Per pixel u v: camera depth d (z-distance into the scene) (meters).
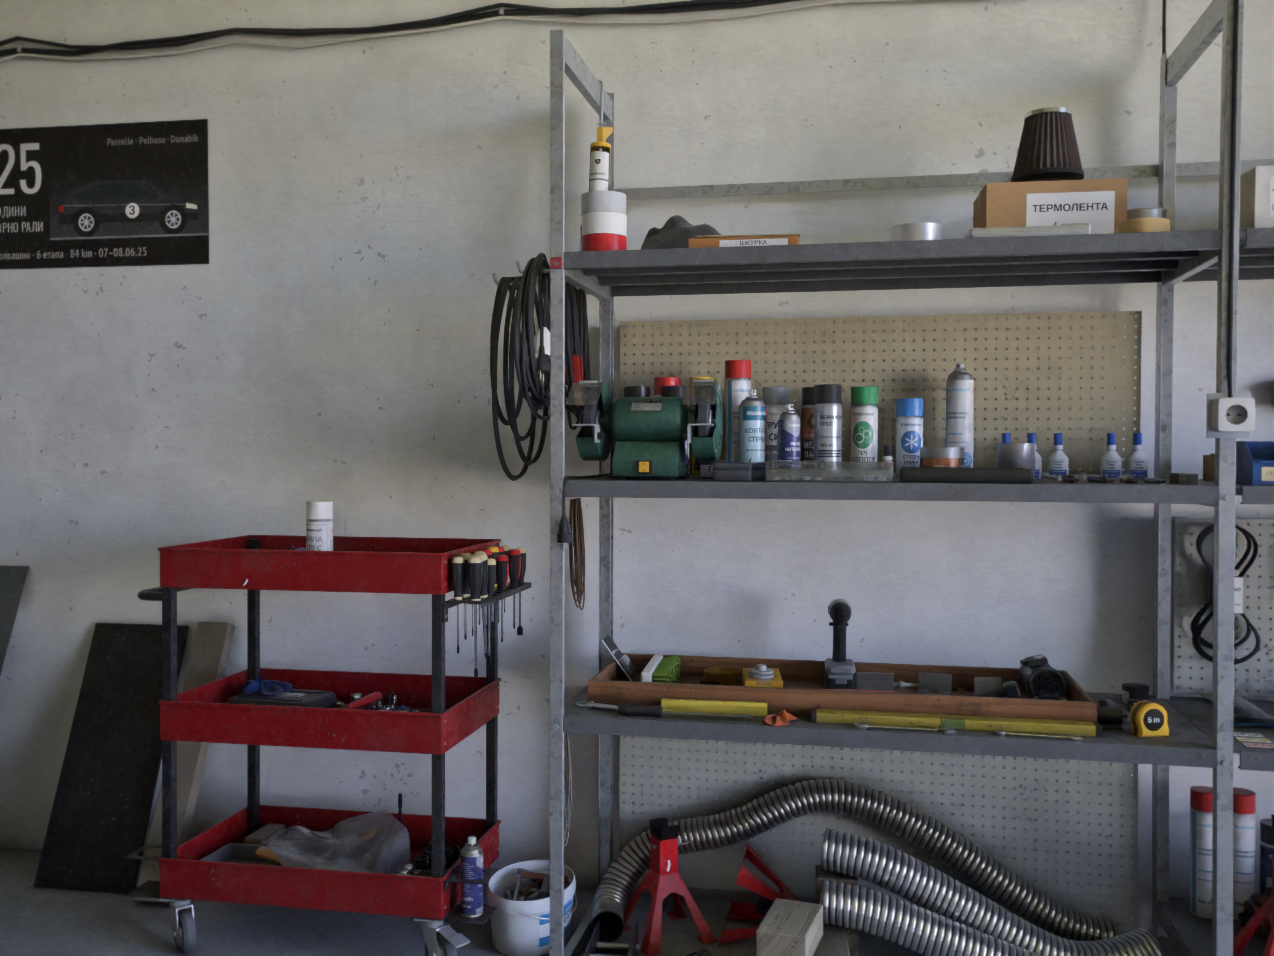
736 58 3.070
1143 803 2.907
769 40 3.053
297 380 3.330
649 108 3.118
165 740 2.790
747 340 2.996
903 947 2.828
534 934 2.755
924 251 2.409
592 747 3.180
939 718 2.480
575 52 2.671
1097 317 2.830
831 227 3.030
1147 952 2.629
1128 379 2.818
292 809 3.178
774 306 3.062
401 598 3.280
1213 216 2.852
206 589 3.397
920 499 2.419
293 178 3.321
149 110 3.405
